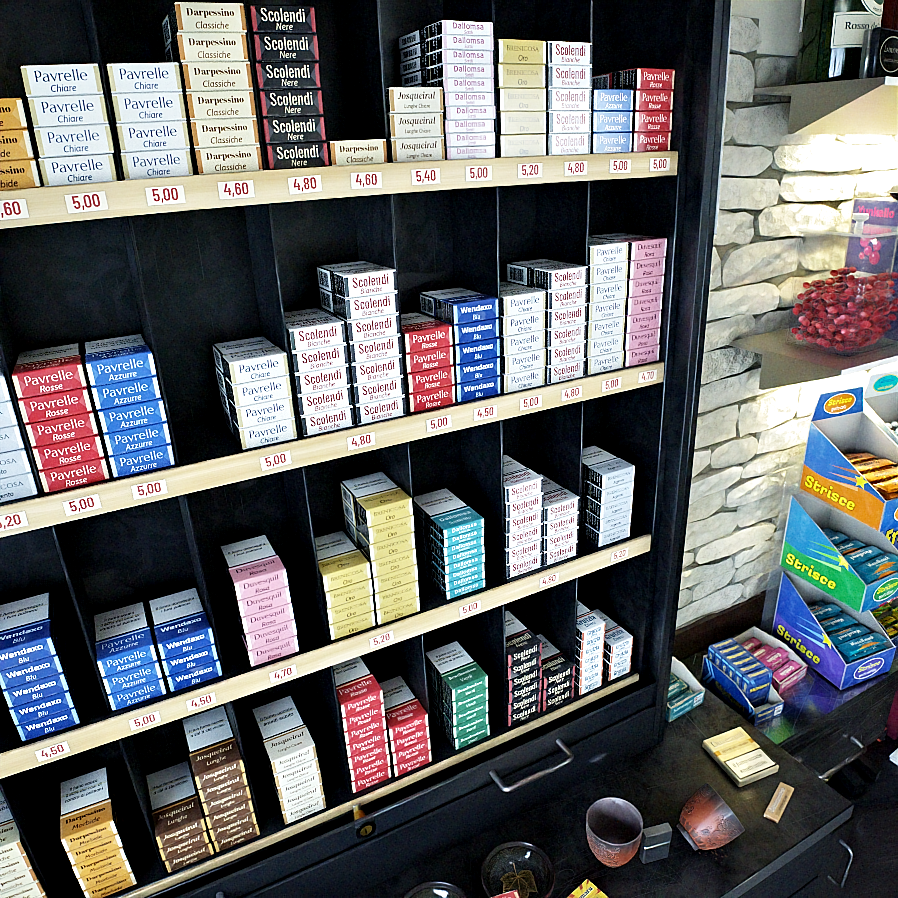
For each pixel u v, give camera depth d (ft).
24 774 2.537
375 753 2.935
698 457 3.847
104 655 2.253
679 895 2.853
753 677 3.883
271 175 1.962
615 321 2.775
